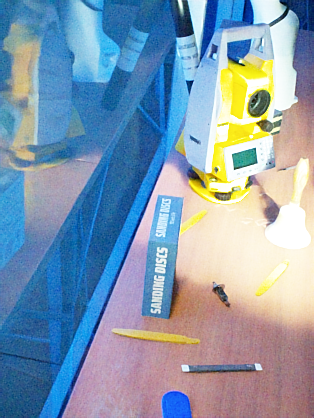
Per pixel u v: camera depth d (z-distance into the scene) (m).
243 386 0.957
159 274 1.025
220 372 0.977
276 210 1.376
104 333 1.025
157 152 3.673
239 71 1.274
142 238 1.250
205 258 1.213
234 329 1.058
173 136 2.337
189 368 0.970
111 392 0.927
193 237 1.267
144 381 0.949
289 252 1.252
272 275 1.180
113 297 1.099
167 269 1.019
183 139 1.383
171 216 1.058
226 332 1.051
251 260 1.220
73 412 0.892
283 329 1.068
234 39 1.258
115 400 0.915
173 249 1.001
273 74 1.330
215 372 0.976
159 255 1.009
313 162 1.575
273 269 1.202
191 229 1.289
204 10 2.126
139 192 3.295
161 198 1.102
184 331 1.044
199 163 1.335
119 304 1.085
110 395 0.922
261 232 1.302
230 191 1.378
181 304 1.099
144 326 1.046
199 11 2.125
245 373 0.979
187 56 1.613
